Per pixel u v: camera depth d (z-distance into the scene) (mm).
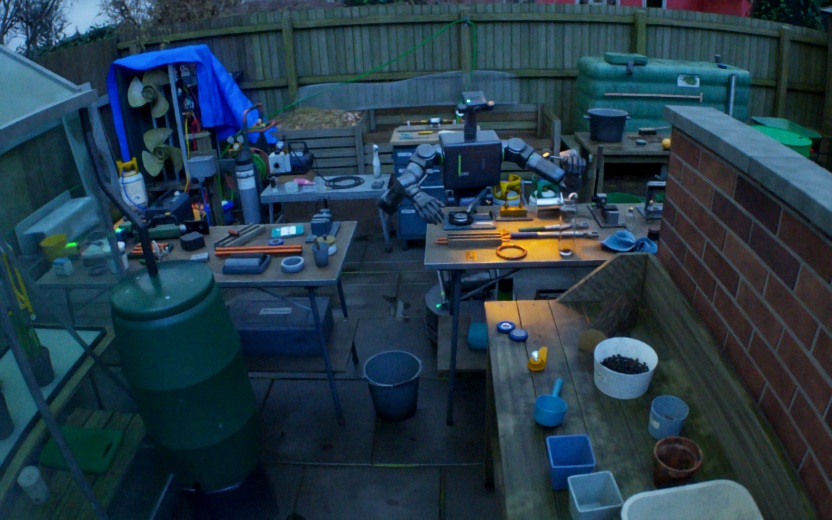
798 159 1108
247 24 6013
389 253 4242
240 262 2255
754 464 1025
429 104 6063
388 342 3184
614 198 4279
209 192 4077
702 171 1442
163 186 5639
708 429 1254
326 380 2893
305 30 6044
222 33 6014
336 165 5599
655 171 5723
